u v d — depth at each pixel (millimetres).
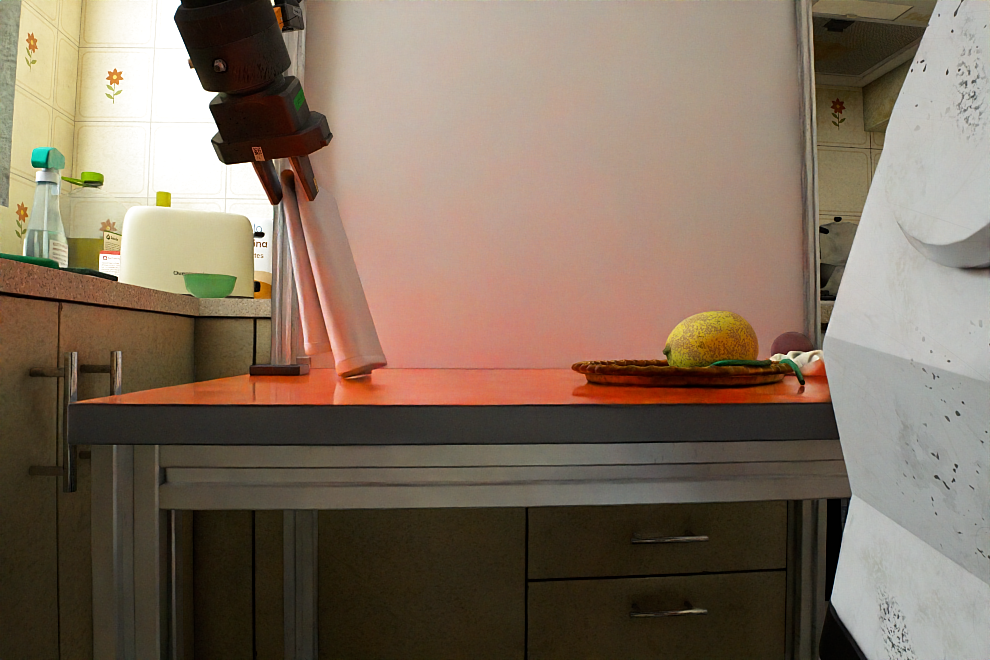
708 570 1126
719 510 1130
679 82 1056
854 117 1813
